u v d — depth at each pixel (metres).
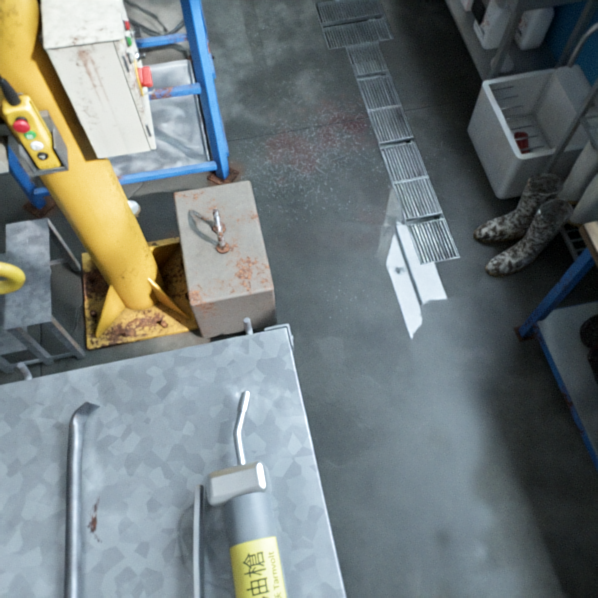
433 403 2.563
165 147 3.160
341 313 2.756
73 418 0.796
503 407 2.556
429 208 3.192
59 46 1.423
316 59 3.503
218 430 0.810
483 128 3.047
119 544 0.747
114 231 2.196
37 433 0.810
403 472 2.433
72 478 0.765
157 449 0.799
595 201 2.585
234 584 0.694
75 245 2.926
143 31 3.604
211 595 0.722
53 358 2.595
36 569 0.736
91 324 2.710
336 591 0.723
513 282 2.830
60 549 0.746
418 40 3.569
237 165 3.153
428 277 2.843
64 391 0.836
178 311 2.706
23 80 1.549
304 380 2.608
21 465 0.791
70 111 1.716
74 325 2.732
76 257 2.896
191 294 2.367
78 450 0.784
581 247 2.917
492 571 2.274
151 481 0.781
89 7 1.480
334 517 2.357
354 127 3.270
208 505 0.767
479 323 2.734
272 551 0.697
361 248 2.918
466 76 3.436
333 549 0.744
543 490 2.405
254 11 3.685
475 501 2.385
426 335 2.706
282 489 0.775
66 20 1.459
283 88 3.401
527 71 3.139
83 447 0.801
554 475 2.432
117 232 2.211
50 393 0.835
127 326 2.705
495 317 2.747
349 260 2.887
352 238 2.945
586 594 2.244
